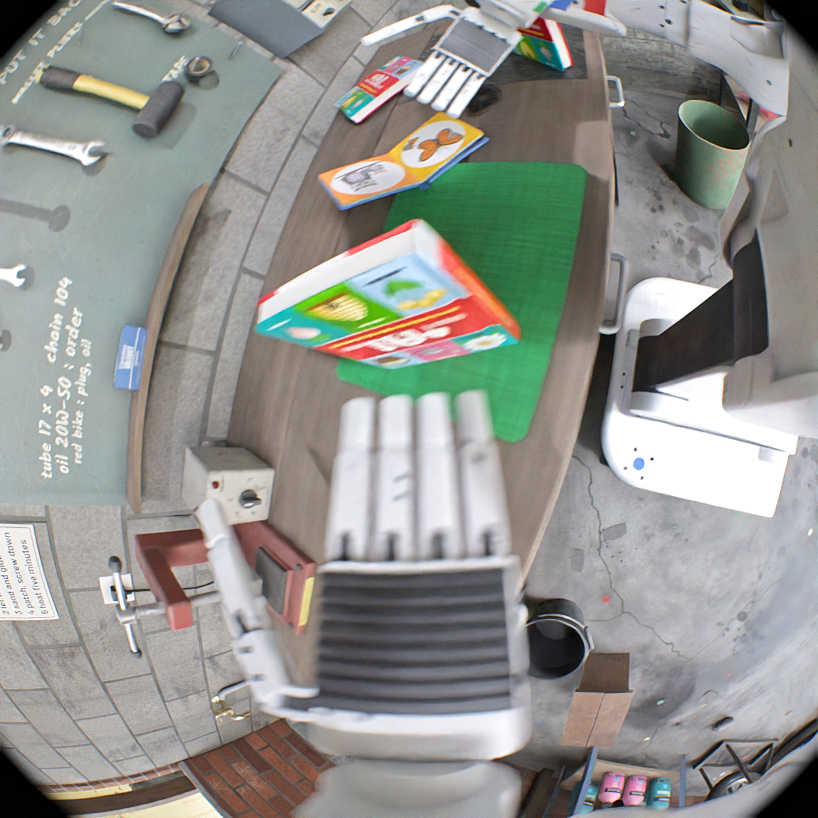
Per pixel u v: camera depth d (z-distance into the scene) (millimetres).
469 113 401
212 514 160
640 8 93
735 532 694
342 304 224
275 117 506
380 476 153
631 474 644
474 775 60
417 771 61
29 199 179
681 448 583
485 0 162
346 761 818
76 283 317
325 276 216
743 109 410
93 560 411
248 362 622
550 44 260
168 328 506
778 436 425
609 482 981
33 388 285
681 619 742
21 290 228
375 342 311
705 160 576
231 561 140
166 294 414
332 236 525
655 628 791
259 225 594
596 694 643
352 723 79
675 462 588
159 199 390
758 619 541
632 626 842
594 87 288
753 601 580
